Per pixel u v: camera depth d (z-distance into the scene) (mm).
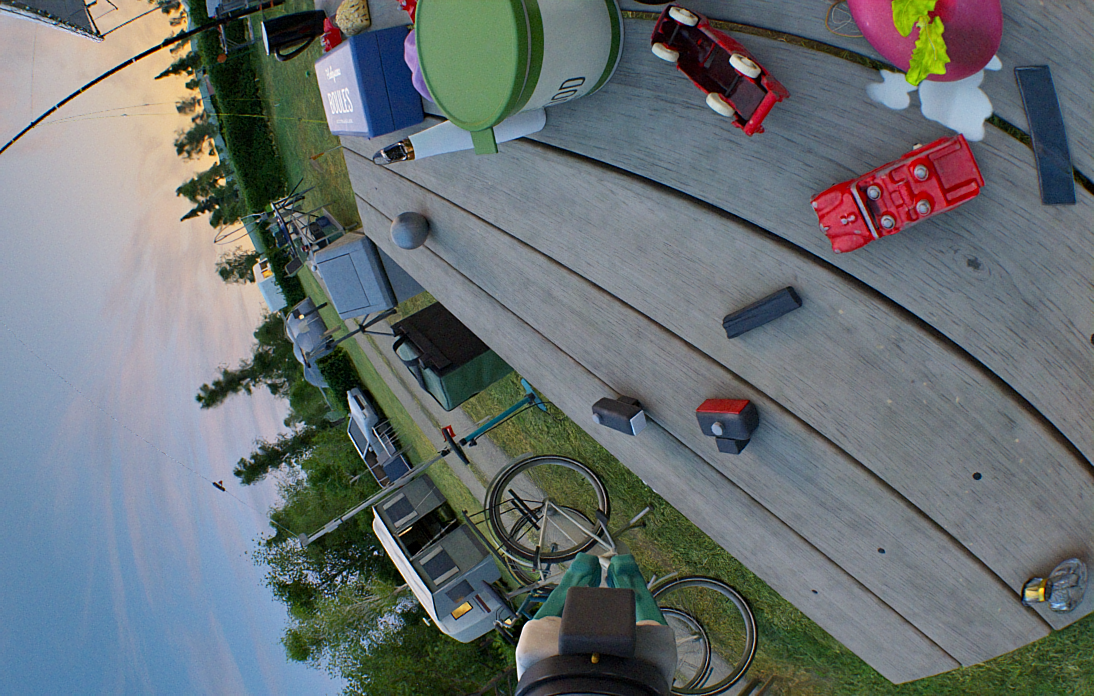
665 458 535
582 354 570
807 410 323
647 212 362
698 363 407
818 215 220
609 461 2334
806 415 326
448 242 730
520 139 451
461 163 562
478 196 573
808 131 215
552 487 3358
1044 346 134
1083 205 83
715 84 228
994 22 68
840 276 252
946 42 94
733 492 455
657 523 2239
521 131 381
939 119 142
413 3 388
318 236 4370
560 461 2574
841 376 281
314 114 3794
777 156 242
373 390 12300
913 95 147
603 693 126
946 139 137
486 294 718
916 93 145
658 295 405
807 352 299
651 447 549
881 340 241
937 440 225
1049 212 106
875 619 334
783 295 284
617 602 165
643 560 2679
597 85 309
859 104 178
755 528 451
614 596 170
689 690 1572
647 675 137
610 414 509
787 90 189
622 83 304
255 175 6942
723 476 463
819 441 326
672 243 359
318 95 3388
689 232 338
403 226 715
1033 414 153
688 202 326
